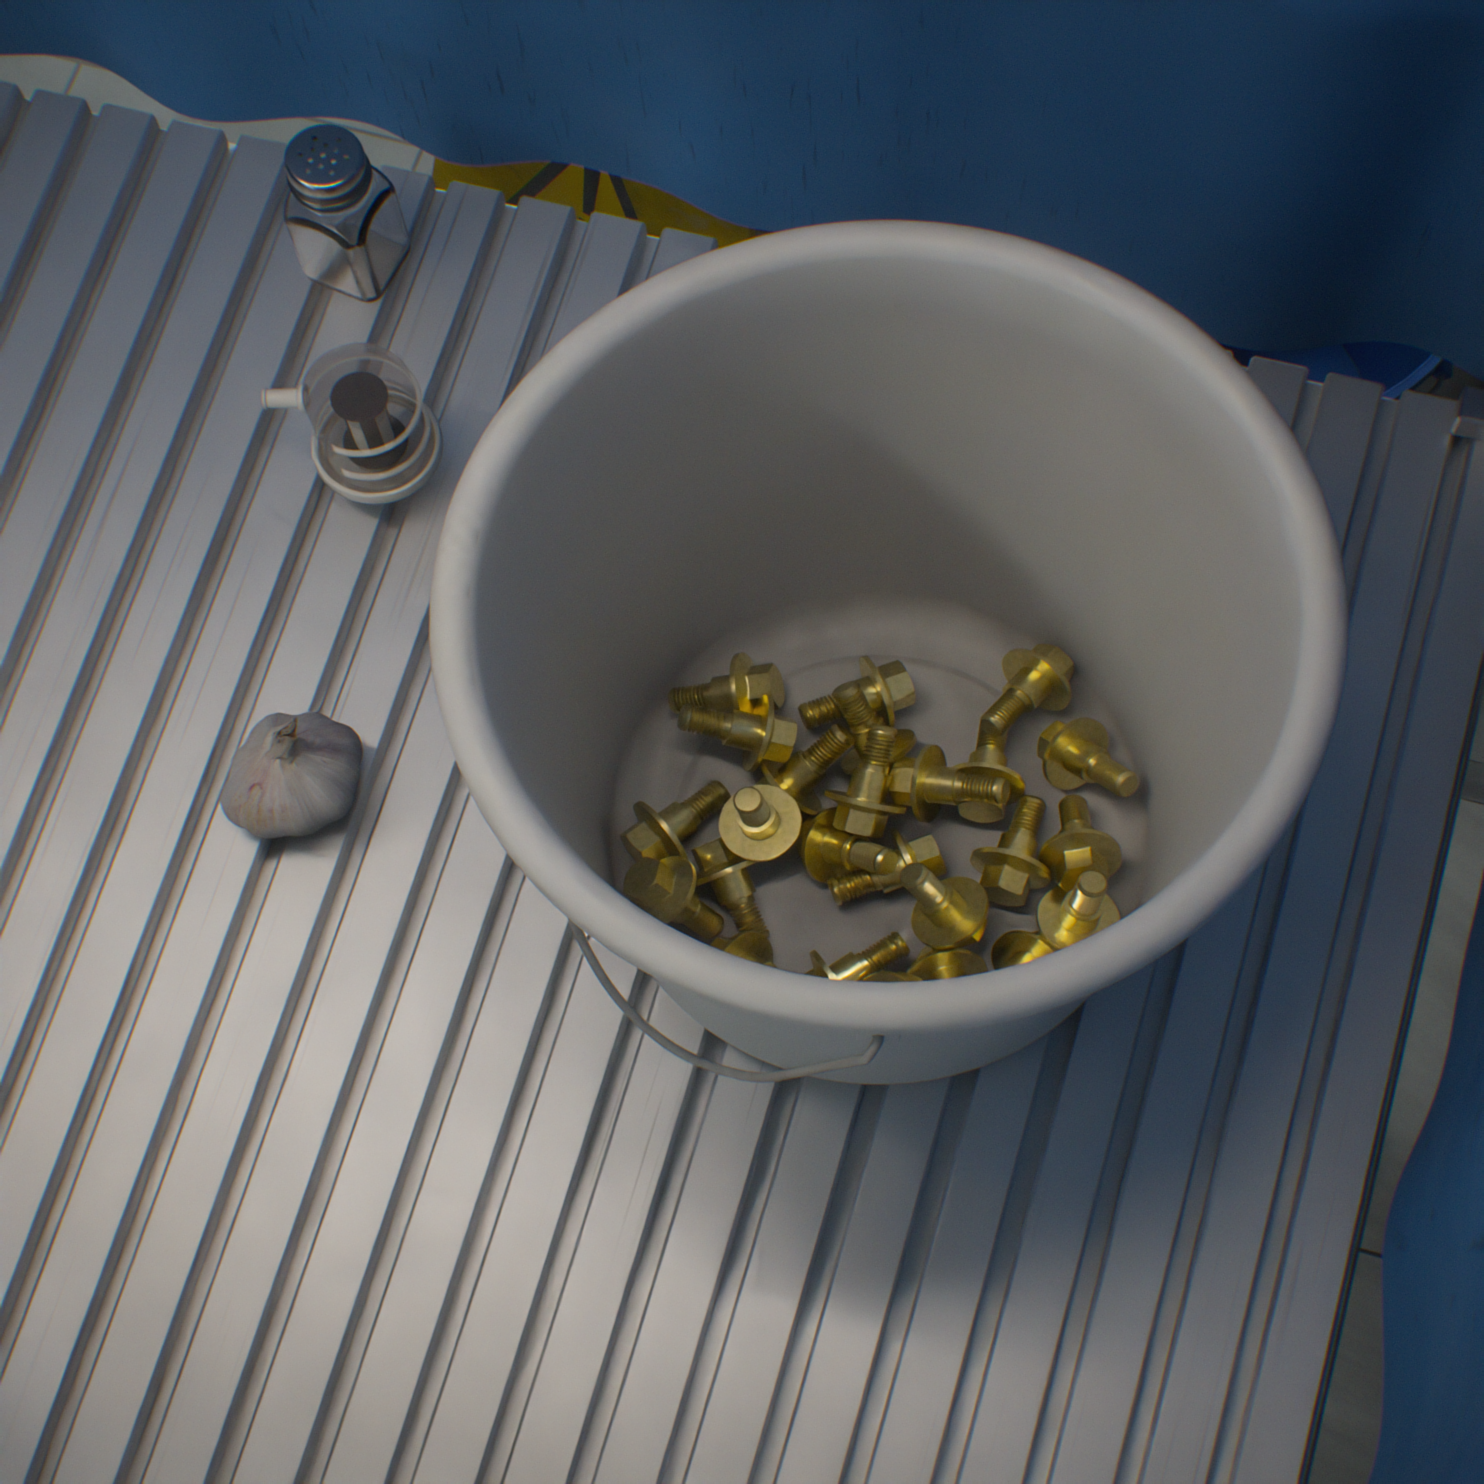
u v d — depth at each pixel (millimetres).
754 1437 1110
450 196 1305
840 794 1150
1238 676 1010
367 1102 1161
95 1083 1175
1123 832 1185
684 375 1011
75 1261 1142
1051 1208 1137
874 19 1117
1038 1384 1113
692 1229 1138
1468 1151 987
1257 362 1263
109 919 1191
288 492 1256
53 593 1256
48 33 1320
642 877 1142
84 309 1304
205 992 1179
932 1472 1103
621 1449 1110
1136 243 1223
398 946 1191
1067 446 1055
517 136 1289
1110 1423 1107
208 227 1303
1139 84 1110
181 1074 1172
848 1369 1118
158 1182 1164
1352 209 1147
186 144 1319
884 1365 1129
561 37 1205
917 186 1233
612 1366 1133
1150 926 889
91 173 1315
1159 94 1110
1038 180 1206
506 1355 1124
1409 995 1163
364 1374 1123
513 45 1219
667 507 1083
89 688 1240
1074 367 1006
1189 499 1012
